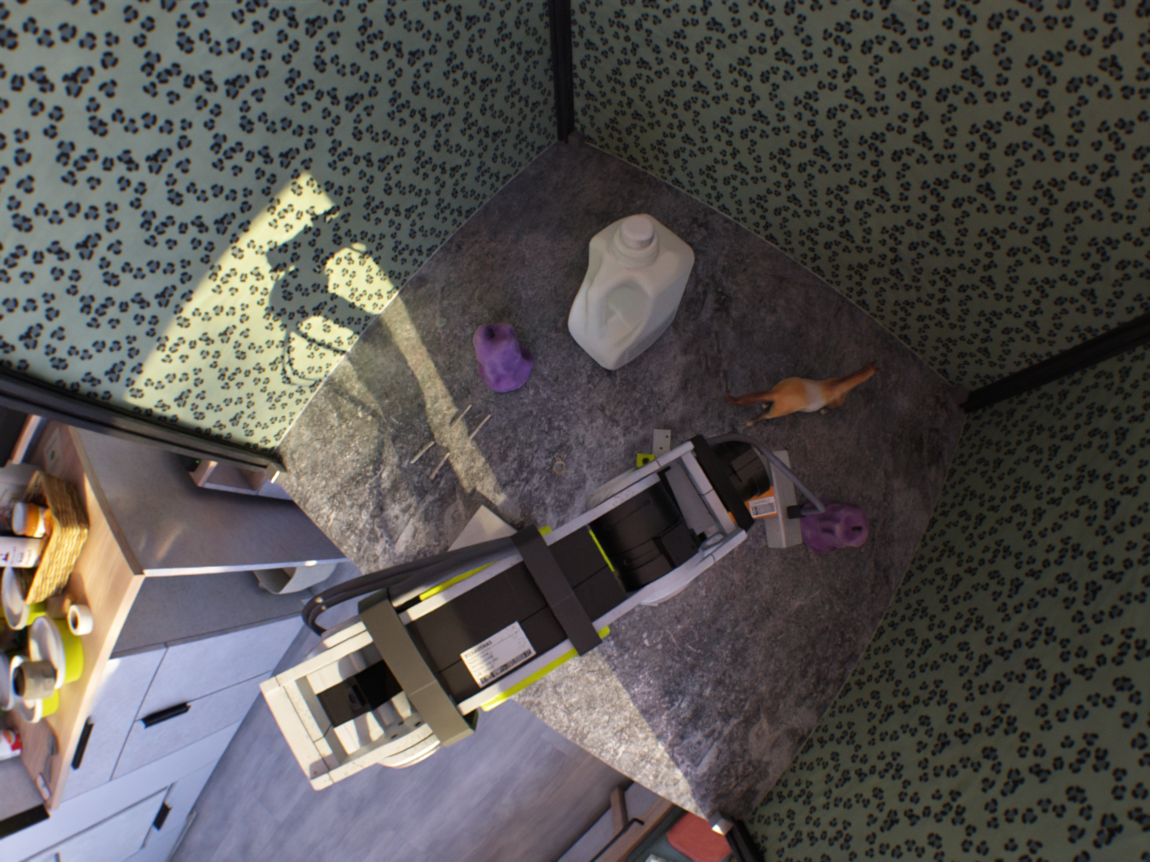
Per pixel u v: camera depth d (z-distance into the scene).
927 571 0.568
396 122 0.480
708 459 0.296
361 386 0.700
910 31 0.286
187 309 0.386
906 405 0.687
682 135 0.657
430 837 1.181
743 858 0.447
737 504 0.291
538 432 0.680
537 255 0.750
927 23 0.265
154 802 0.781
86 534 0.502
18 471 0.473
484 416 0.686
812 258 0.713
